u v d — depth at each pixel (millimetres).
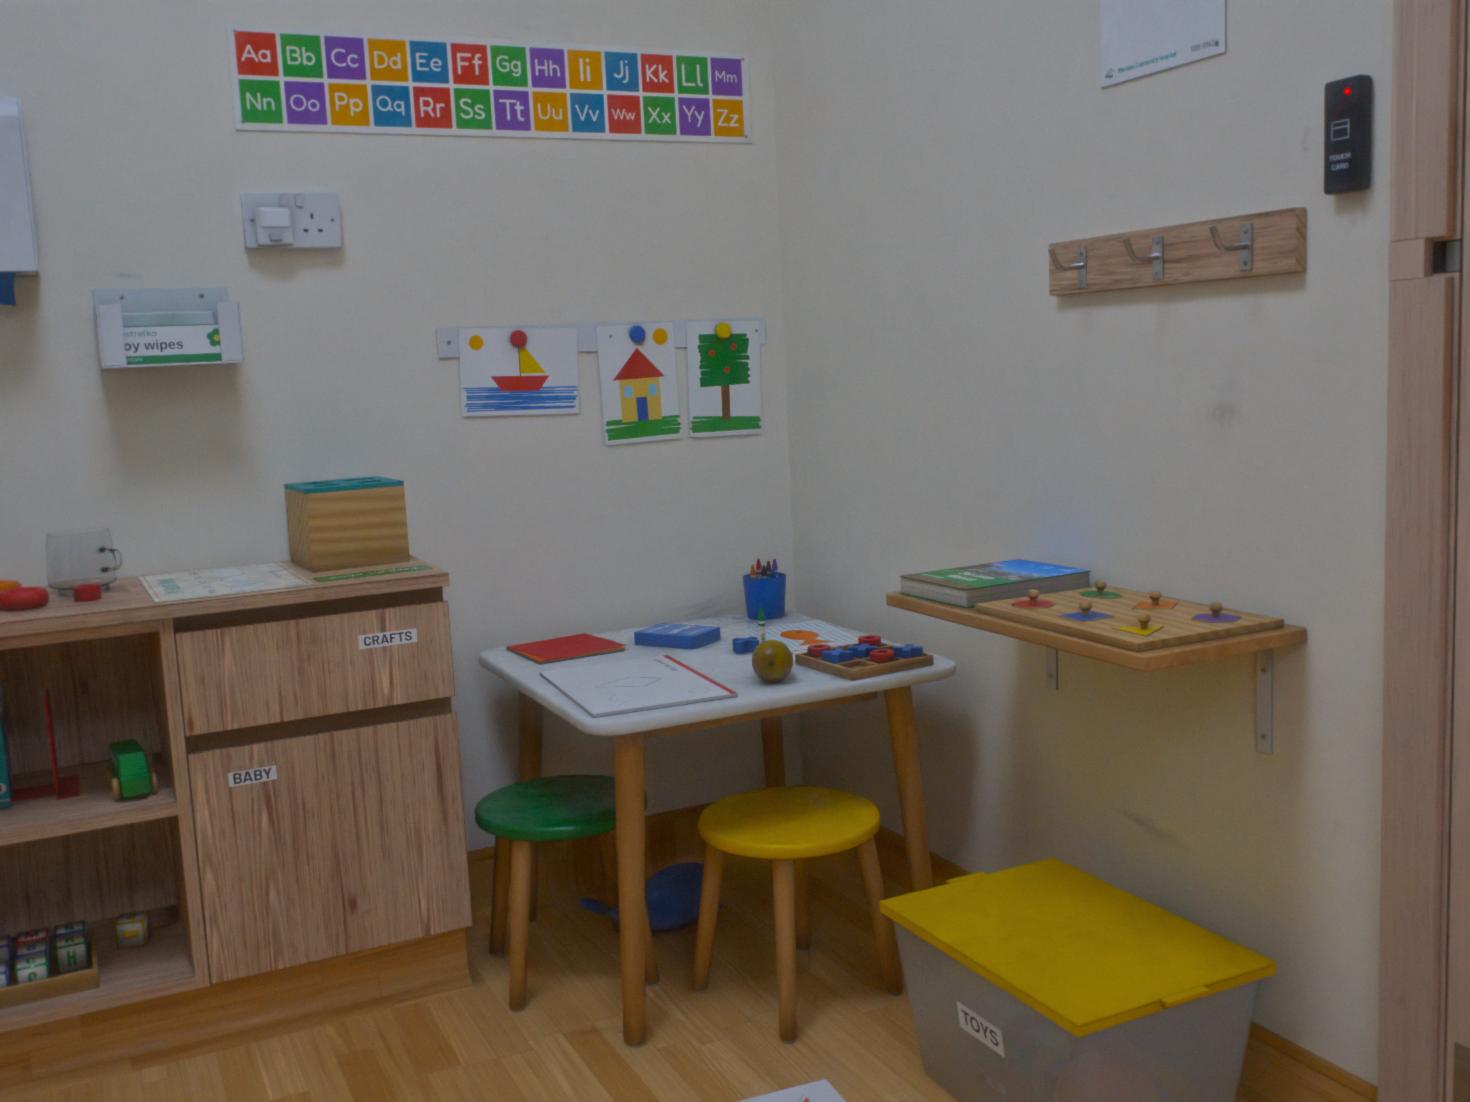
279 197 2160
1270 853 1644
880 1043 1918
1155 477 1754
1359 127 1413
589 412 2450
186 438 2163
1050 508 1948
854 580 2460
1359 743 1512
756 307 2574
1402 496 1418
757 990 2096
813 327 2501
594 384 2449
